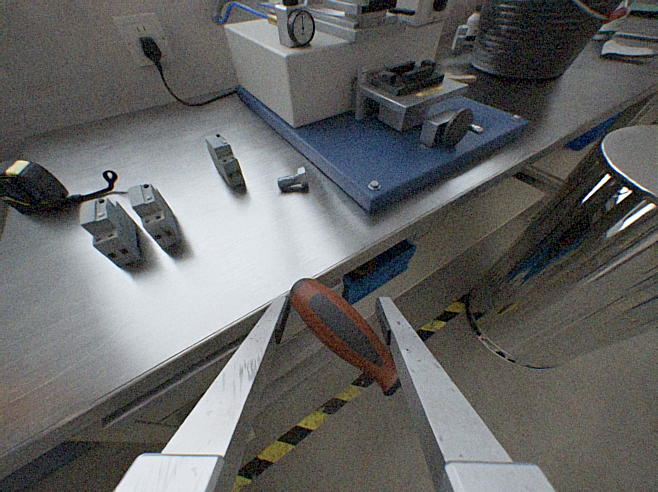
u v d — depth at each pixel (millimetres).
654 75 679
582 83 664
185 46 640
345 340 124
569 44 615
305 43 418
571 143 1502
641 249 484
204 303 293
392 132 475
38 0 487
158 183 445
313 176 444
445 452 64
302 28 402
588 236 551
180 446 67
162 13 583
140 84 639
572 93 627
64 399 235
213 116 613
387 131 478
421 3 467
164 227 326
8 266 337
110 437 340
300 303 138
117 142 545
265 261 329
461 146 435
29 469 643
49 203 399
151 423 383
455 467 59
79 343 268
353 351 123
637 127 586
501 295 826
